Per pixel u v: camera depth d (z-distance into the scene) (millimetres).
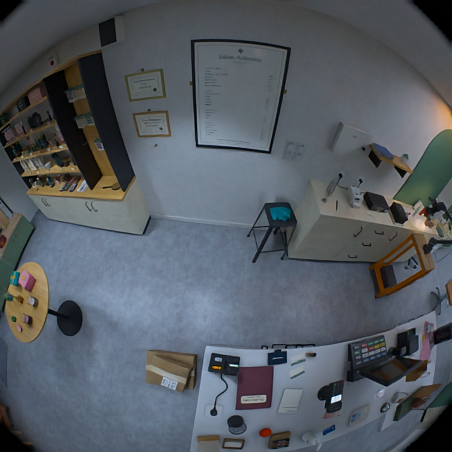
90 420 740
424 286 1580
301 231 1673
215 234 2225
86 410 818
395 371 347
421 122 687
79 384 1014
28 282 916
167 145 1452
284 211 1609
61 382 947
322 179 1515
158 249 2085
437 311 1217
